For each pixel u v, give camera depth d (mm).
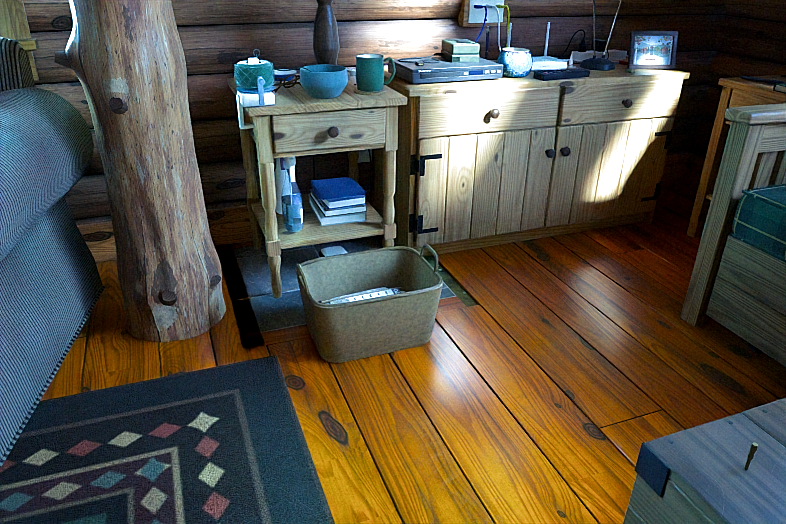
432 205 2049
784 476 693
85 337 1710
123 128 1443
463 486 1255
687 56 2671
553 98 2034
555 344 1712
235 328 1763
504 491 1244
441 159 1985
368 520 1176
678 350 1693
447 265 2130
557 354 1670
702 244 1719
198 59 1965
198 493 1218
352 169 2216
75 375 1558
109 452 1312
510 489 1249
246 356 1643
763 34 2450
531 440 1376
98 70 1380
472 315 1843
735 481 687
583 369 1611
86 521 1152
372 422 1422
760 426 770
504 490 1246
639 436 1389
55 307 1513
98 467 1273
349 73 1968
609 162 2238
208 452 1318
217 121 2095
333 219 1970
